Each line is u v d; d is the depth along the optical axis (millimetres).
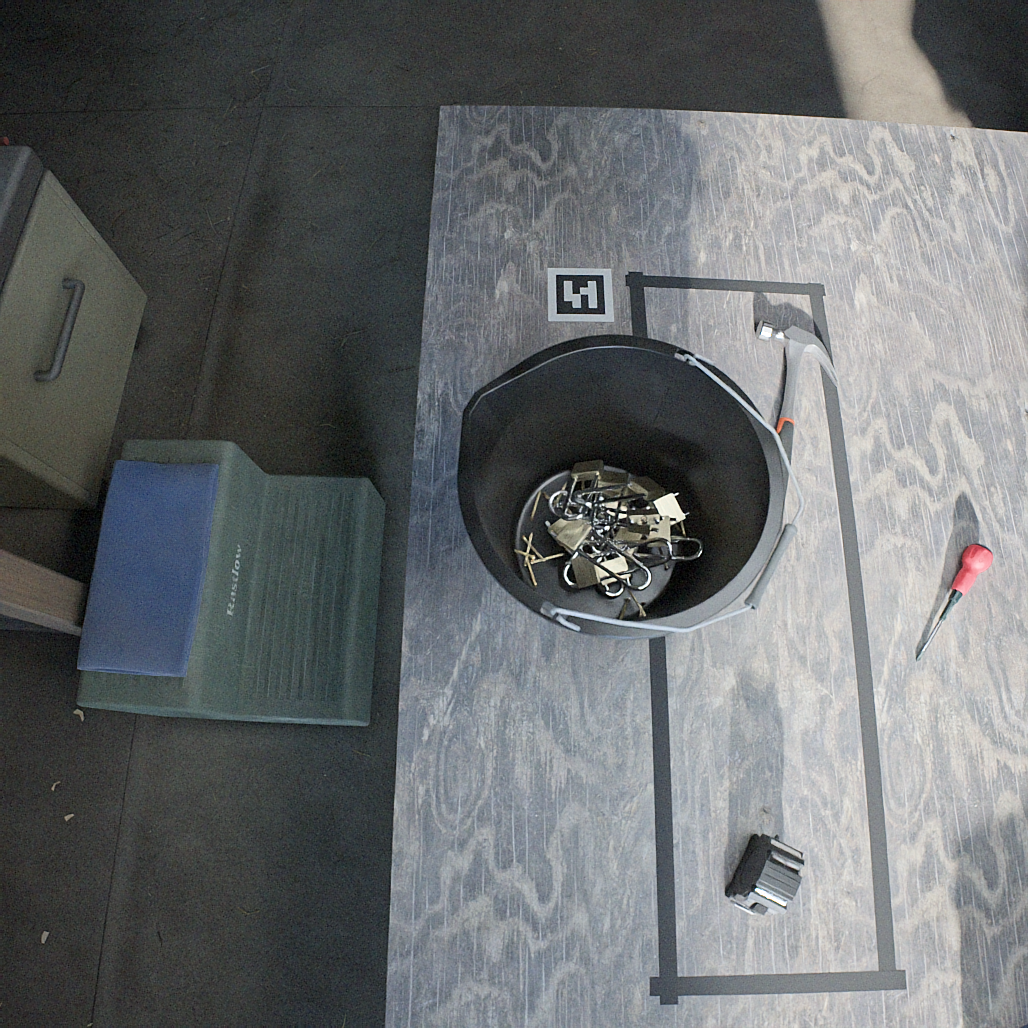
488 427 809
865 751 921
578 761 919
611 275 1151
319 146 2288
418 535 1013
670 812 899
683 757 920
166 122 2330
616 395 887
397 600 1818
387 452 1944
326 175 2248
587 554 924
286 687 1553
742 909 861
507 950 846
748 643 967
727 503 858
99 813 1646
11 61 2440
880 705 940
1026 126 2356
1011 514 1027
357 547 1657
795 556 1006
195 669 1370
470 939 850
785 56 2440
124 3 2531
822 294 1144
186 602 1397
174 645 1365
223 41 2455
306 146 2288
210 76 2398
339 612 1607
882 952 843
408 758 919
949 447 1060
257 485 1654
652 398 876
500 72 2397
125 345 1881
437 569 998
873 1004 824
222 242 2166
